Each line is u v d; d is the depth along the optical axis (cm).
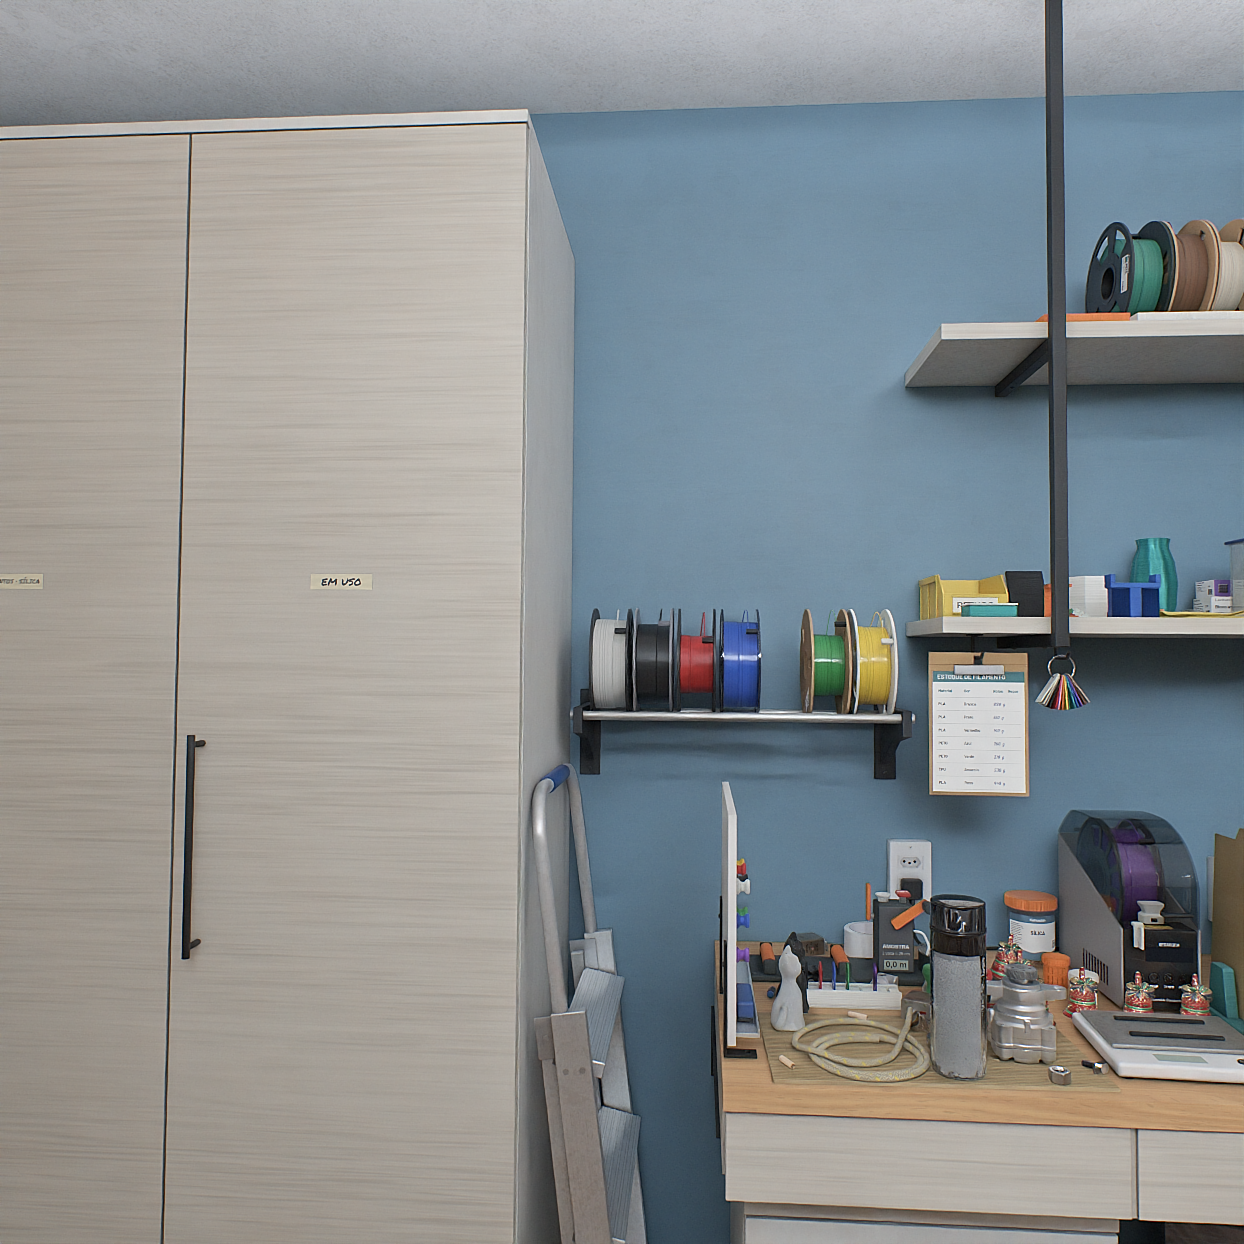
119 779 143.2
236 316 144.8
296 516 142.9
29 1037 142.6
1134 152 190.5
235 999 140.7
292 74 186.5
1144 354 170.2
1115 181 190.5
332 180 144.6
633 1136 173.5
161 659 143.5
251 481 143.6
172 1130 140.6
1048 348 161.1
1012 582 183.2
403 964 139.1
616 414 195.8
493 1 165.3
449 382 142.1
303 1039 139.7
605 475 195.5
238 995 140.7
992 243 191.8
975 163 192.6
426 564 141.2
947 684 165.2
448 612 140.7
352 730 141.0
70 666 144.5
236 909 141.2
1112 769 186.1
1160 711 185.9
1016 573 184.0
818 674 172.3
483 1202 136.9
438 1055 138.2
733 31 172.8
